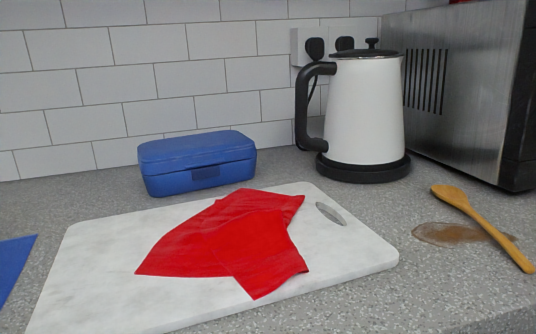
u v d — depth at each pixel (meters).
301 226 0.471
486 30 0.531
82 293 0.361
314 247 0.421
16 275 0.412
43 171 0.745
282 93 0.835
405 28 0.712
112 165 0.780
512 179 0.522
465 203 0.502
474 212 0.475
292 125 0.866
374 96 0.594
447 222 0.482
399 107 0.621
